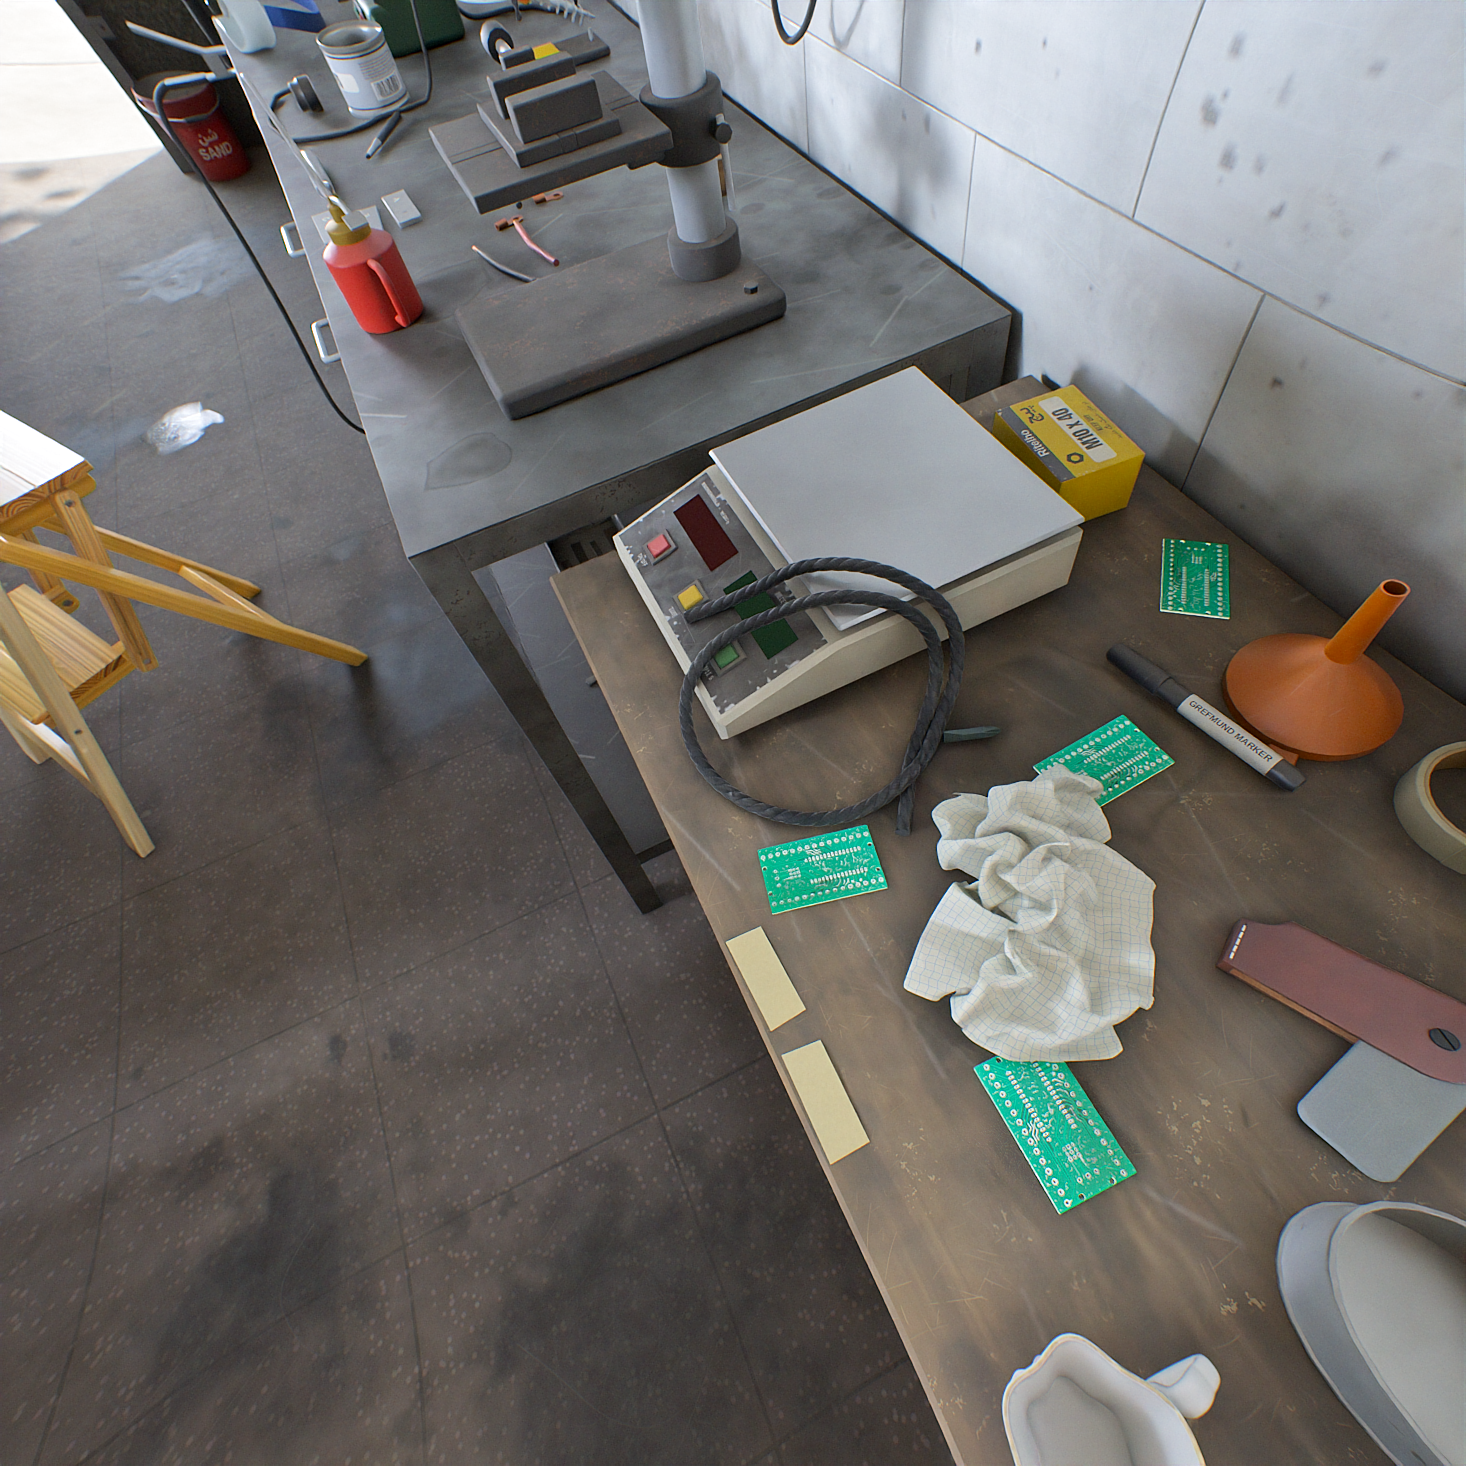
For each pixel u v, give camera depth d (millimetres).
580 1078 1303
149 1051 1423
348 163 1184
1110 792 538
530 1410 1088
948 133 777
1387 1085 425
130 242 3248
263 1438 1126
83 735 1453
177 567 1863
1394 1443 363
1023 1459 328
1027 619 628
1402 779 514
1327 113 497
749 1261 1140
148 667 1550
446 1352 1133
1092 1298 399
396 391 845
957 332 776
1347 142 492
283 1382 1148
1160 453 703
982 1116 446
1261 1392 380
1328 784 524
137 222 3338
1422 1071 425
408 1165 1266
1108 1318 394
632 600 694
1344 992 447
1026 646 614
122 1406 1175
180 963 1508
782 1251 1142
